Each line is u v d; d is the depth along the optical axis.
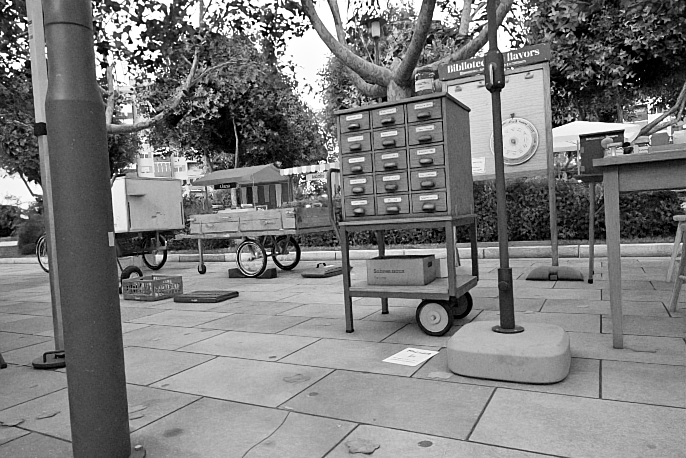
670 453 1.100
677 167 1.771
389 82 8.416
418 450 1.185
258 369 1.913
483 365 1.633
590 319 2.391
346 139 2.388
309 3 8.001
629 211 5.518
